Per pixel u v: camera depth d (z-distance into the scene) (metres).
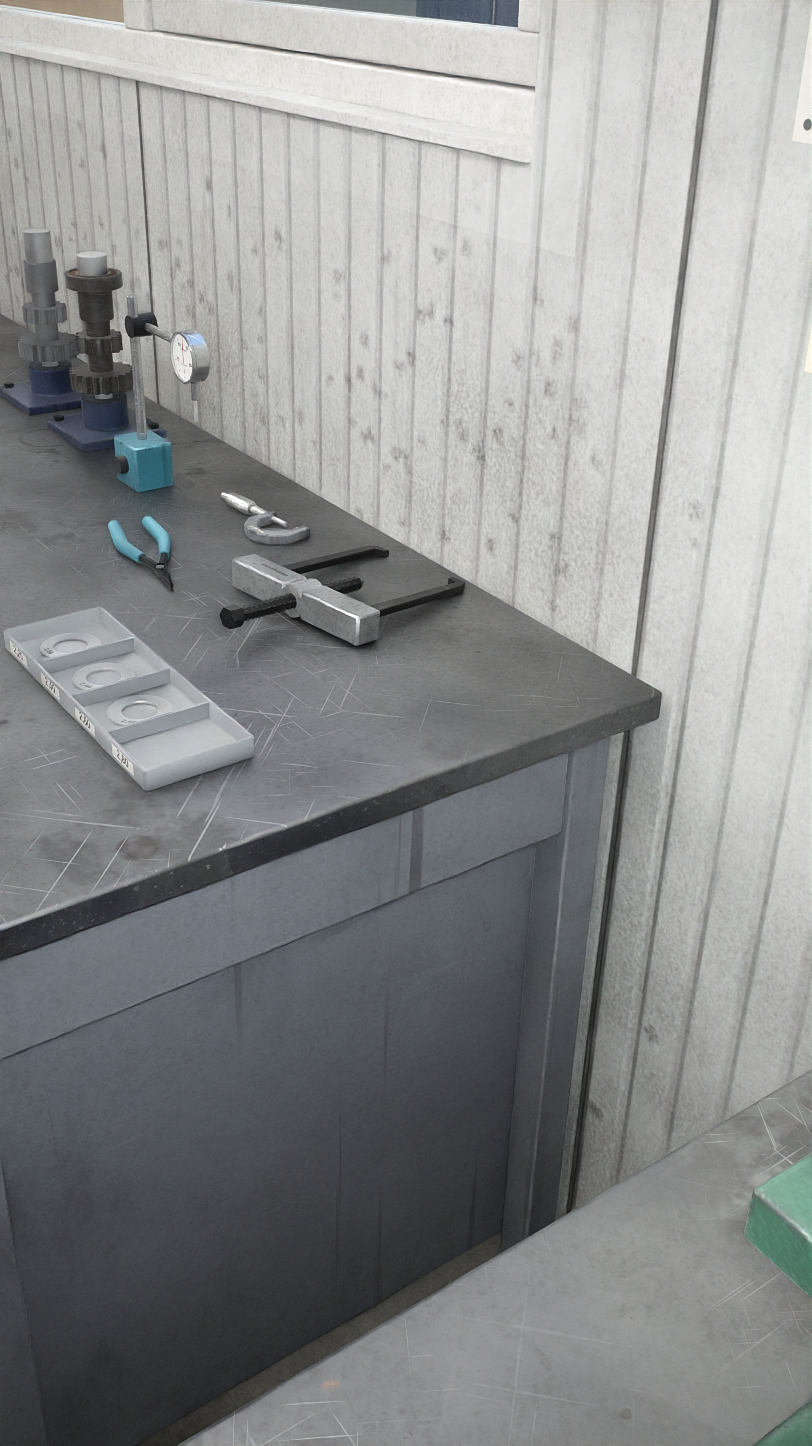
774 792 1.195
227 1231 1.348
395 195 1.407
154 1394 1.391
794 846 1.193
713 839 1.276
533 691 1.255
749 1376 0.661
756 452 1.109
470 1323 0.683
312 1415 0.638
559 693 1.253
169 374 1.949
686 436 1.167
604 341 1.216
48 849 1.021
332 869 1.162
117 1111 1.191
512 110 1.298
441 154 1.330
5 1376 1.181
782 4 0.978
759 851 1.231
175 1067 1.209
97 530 1.559
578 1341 0.675
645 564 1.251
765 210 1.038
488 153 1.265
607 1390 0.653
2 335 2.278
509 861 1.360
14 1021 1.032
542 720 1.209
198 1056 1.220
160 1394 1.397
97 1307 1.284
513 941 1.420
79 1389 1.319
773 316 1.058
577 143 1.178
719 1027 1.343
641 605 1.270
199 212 1.752
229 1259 1.369
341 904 1.187
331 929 1.251
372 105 1.472
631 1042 1.470
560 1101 1.516
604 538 1.287
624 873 1.400
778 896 1.226
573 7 1.140
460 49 1.349
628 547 1.263
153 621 1.360
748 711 1.195
